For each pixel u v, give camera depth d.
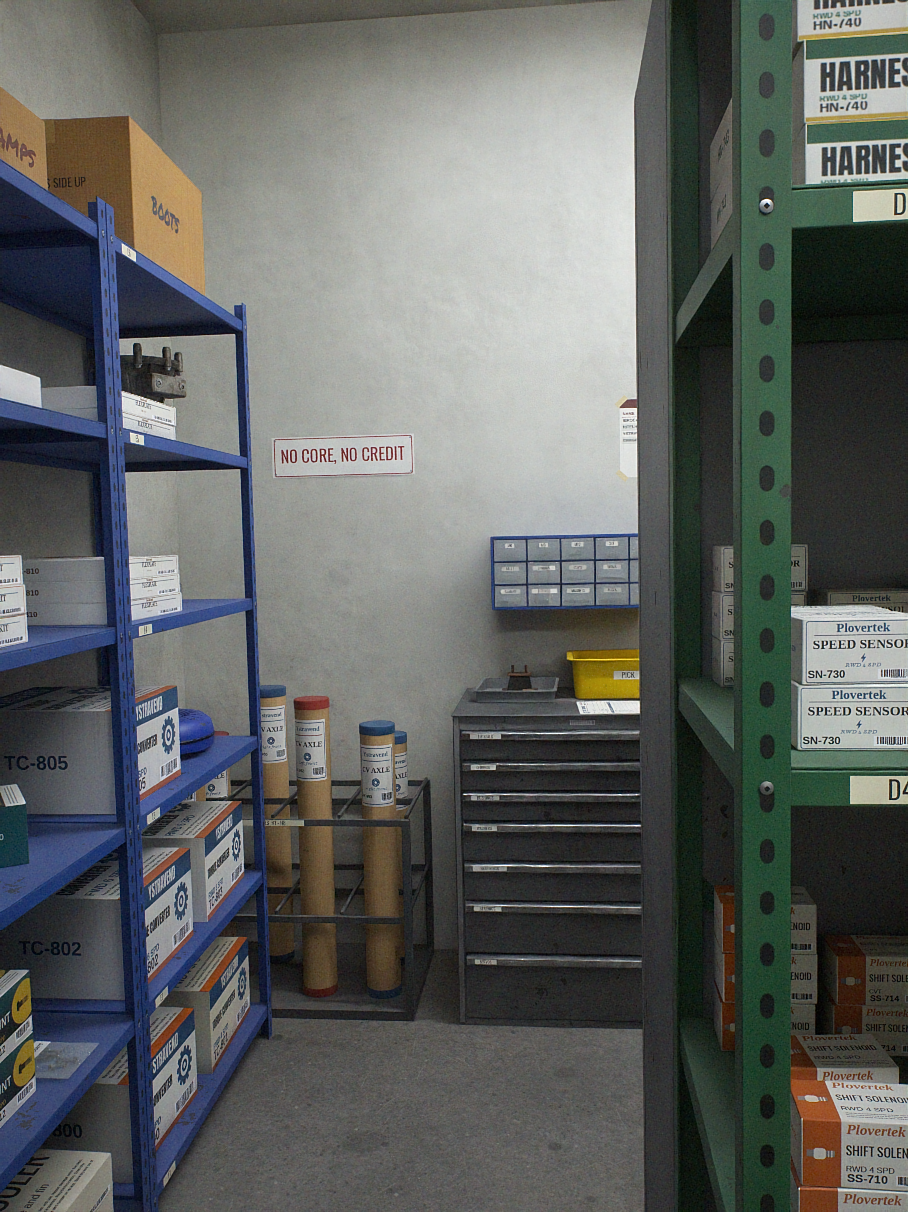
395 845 3.228
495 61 3.440
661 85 1.202
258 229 3.559
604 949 3.051
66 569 2.140
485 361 3.516
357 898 3.701
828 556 1.171
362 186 3.514
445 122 3.471
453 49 3.451
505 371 3.512
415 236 3.509
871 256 0.884
